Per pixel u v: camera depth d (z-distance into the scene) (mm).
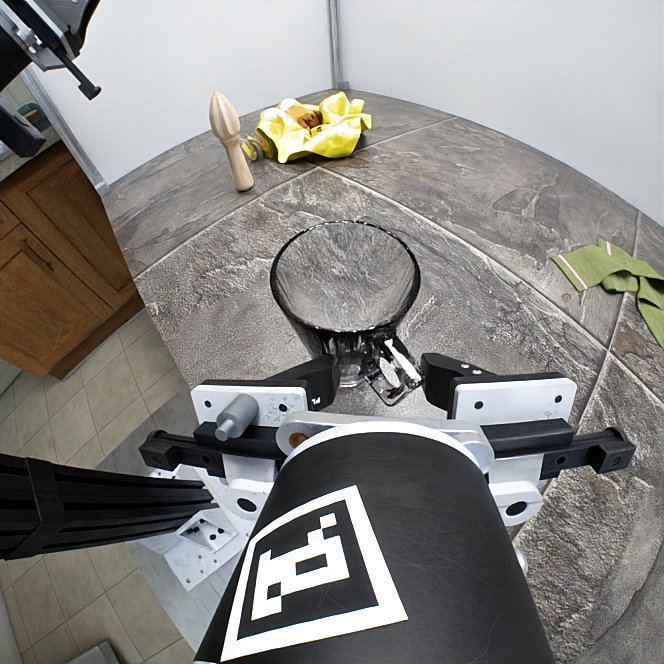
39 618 528
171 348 266
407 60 531
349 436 53
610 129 329
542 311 264
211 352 261
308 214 356
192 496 356
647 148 295
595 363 230
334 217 349
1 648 397
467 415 78
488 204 359
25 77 228
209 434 84
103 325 1106
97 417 974
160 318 286
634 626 107
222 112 279
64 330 904
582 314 259
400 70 568
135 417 973
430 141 473
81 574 649
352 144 409
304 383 90
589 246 300
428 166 416
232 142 322
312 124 481
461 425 62
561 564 149
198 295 298
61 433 936
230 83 540
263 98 632
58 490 150
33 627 503
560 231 330
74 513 151
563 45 283
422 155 438
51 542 134
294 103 449
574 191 392
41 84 256
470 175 402
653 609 109
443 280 288
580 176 427
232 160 349
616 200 388
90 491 186
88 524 161
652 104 242
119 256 927
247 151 438
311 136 429
